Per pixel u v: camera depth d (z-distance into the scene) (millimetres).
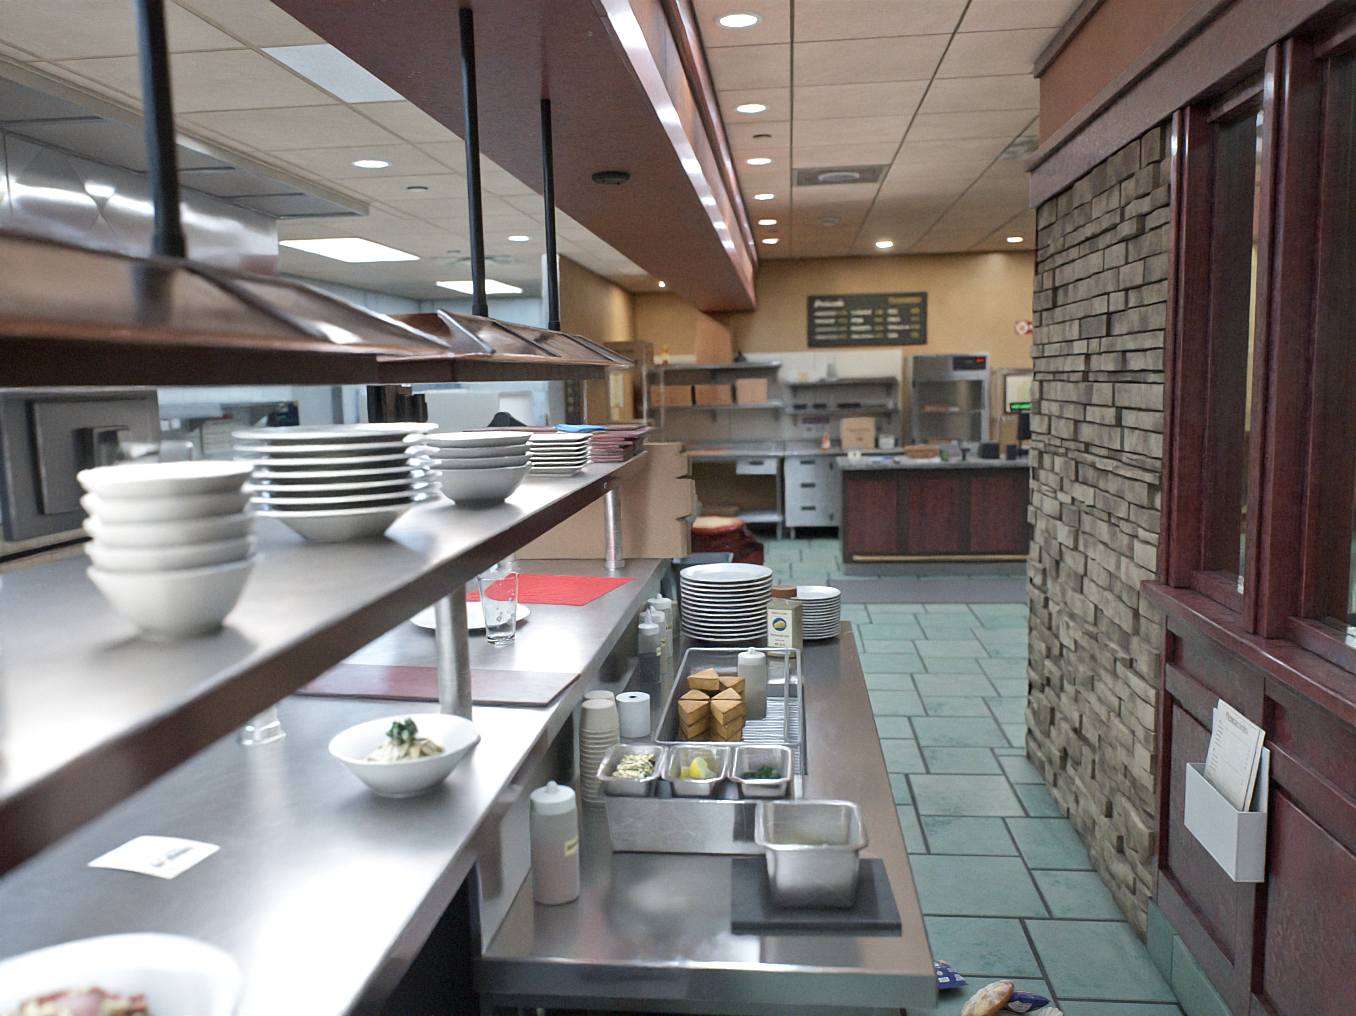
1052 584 4148
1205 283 2712
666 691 2632
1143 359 3048
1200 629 2502
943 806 4130
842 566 9112
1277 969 2285
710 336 10962
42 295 681
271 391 8346
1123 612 3209
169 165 1016
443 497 2004
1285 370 2201
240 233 5147
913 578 8707
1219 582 2626
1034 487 4380
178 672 807
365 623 1059
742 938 1466
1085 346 3593
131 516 877
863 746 2208
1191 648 2783
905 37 3913
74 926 1095
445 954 1865
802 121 5169
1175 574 2811
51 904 1143
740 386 11018
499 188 5105
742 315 11329
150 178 1017
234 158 4143
